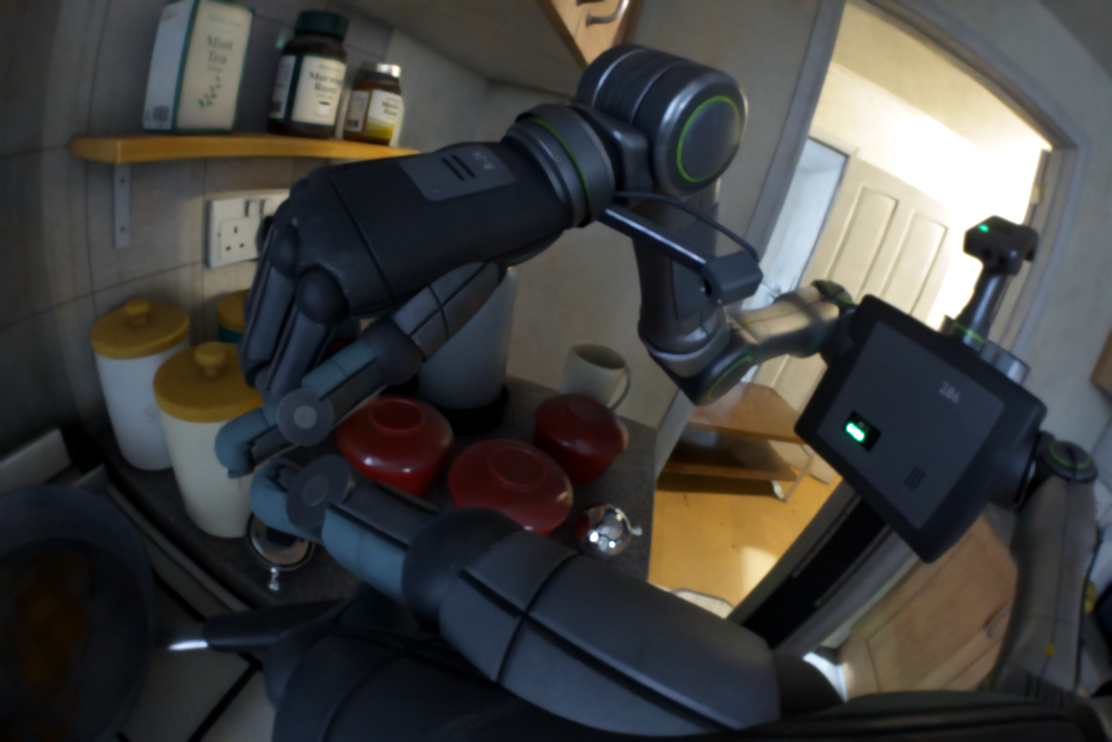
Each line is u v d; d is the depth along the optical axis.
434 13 0.447
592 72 0.195
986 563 0.759
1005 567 0.677
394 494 0.092
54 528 0.198
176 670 0.207
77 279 0.260
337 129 0.544
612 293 1.056
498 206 0.160
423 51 0.642
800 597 0.811
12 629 0.117
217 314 0.352
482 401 0.534
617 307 1.066
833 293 0.639
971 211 1.780
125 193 0.279
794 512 2.142
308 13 0.325
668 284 0.302
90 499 0.216
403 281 0.142
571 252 1.044
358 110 0.481
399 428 0.364
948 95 1.278
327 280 0.130
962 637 0.719
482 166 0.165
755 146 0.827
